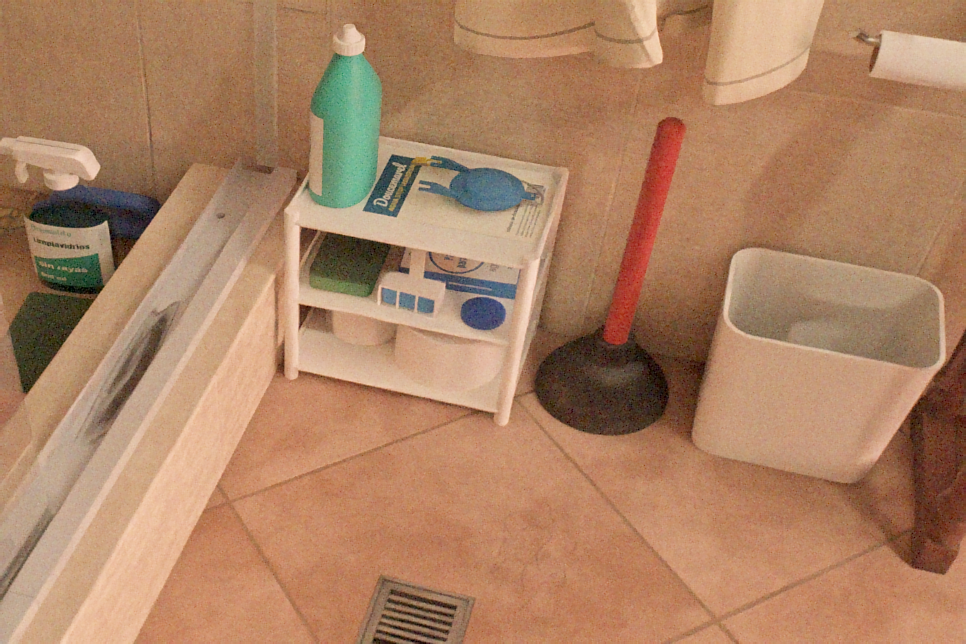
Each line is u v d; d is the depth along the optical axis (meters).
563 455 1.491
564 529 1.411
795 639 1.310
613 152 1.428
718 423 1.451
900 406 1.352
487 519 1.420
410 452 1.491
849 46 1.261
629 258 1.398
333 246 1.507
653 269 1.528
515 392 1.566
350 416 1.532
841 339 1.493
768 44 1.156
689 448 1.502
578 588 1.353
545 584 1.356
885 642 1.309
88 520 1.182
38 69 1.587
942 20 1.216
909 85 1.271
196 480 1.368
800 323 1.495
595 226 1.508
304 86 1.487
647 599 1.344
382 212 1.403
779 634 1.314
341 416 1.532
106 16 1.499
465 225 1.388
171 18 1.474
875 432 1.388
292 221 1.388
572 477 1.467
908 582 1.365
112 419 1.284
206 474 1.400
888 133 1.315
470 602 1.337
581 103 1.395
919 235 1.389
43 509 1.198
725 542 1.401
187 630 1.307
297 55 1.459
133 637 1.291
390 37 1.407
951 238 1.380
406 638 1.323
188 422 1.287
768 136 1.357
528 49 1.247
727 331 1.354
